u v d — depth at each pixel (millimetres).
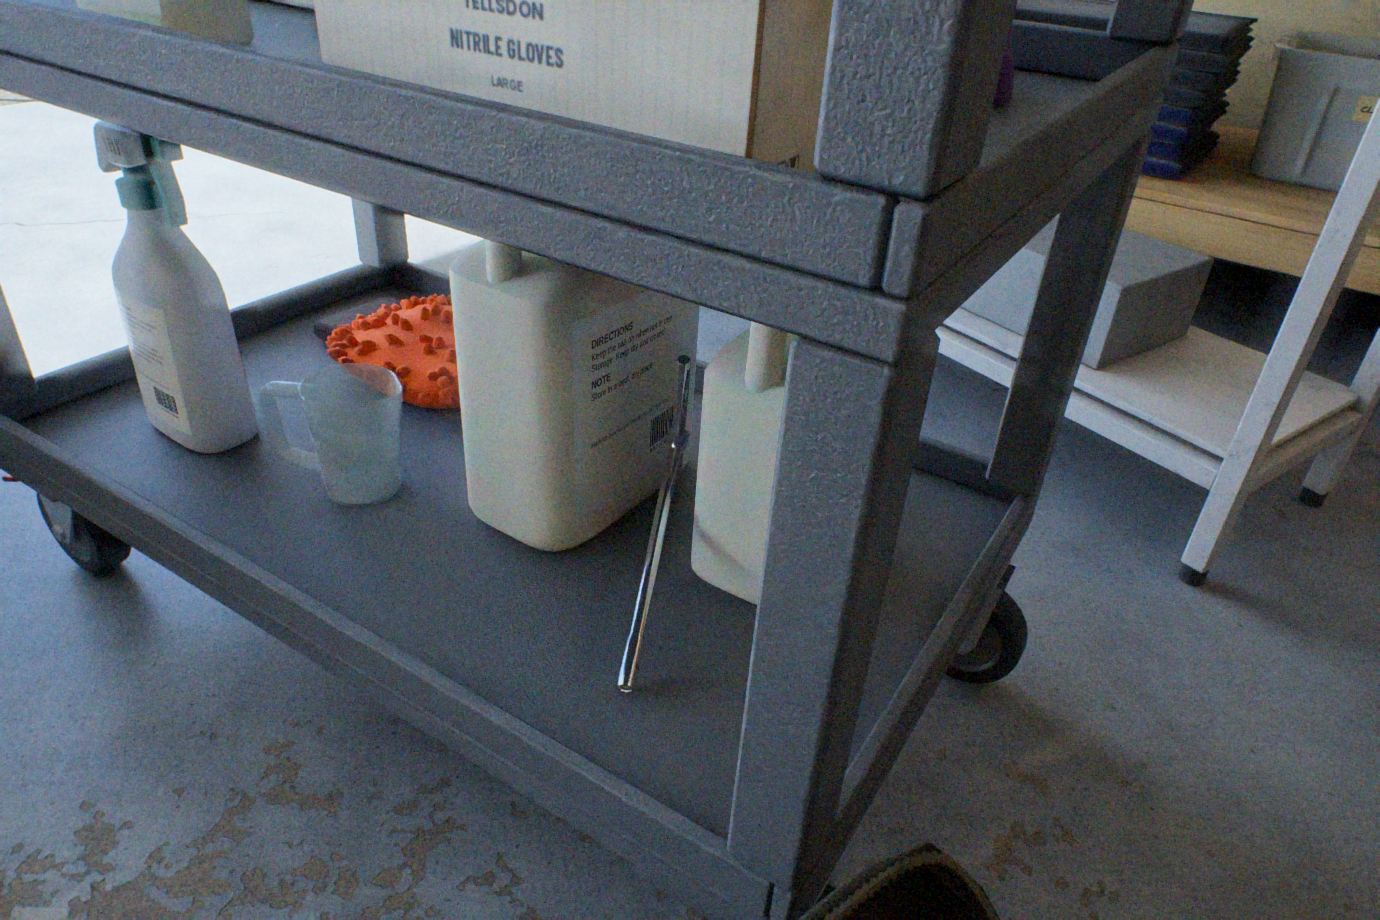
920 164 263
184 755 729
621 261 335
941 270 297
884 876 382
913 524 762
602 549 711
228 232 1677
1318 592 984
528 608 651
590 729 564
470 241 1710
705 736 565
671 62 341
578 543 703
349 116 379
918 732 792
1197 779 767
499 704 576
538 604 655
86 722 750
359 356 893
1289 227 1372
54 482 744
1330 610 961
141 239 710
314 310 1038
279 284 1497
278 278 1517
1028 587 963
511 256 595
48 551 921
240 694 783
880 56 256
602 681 598
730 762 550
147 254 711
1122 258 1082
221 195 1843
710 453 621
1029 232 394
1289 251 1385
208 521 712
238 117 423
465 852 673
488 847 677
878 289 292
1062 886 678
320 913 628
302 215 1774
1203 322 1589
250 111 412
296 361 935
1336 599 976
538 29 366
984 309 1159
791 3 331
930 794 739
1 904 621
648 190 316
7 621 838
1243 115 1909
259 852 663
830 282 297
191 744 738
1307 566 1022
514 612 647
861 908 390
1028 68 647
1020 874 684
